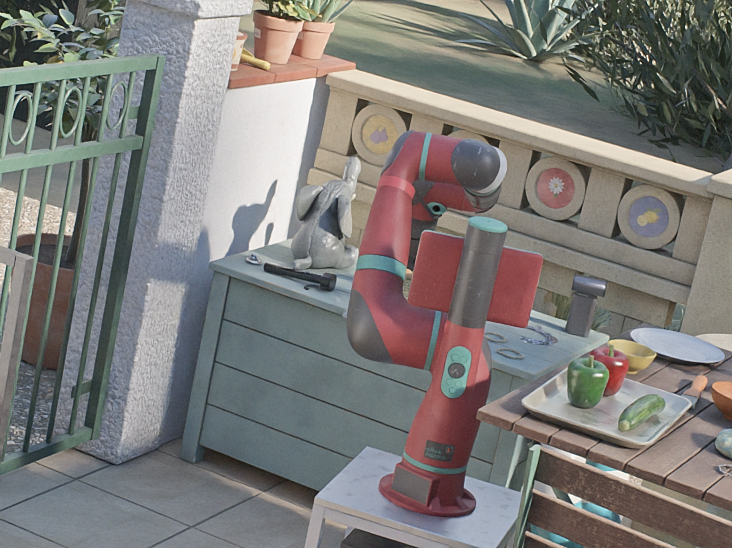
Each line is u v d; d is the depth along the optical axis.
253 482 5.074
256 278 4.929
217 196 5.069
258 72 5.082
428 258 4.118
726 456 3.685
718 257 4.904
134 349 4.918
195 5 4.674
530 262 4.112
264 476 5.128
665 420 3.816
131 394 4.952
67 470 4.905
